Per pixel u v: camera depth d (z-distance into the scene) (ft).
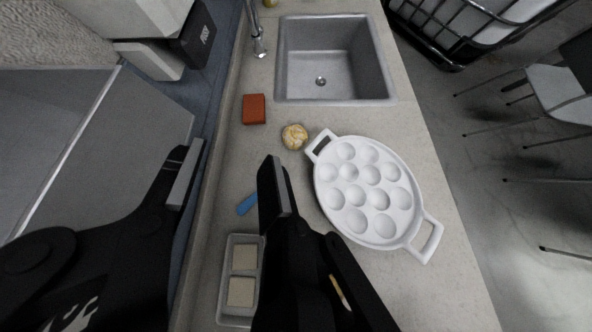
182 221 1.003
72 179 0.225
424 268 1.070
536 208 3.570
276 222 0.238
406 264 1.083
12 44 0.391
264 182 0.305
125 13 0.458
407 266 1.078
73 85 0.344
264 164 0.333
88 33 0.535
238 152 1.468
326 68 2.610
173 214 0.177
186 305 0.957
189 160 0.226
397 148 1.413
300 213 1.239
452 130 4.411
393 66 1.800
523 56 5.360
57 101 0.421
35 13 0.425
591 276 3.072
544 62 5.217
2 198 0.372
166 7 0.480
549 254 3.235
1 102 0.370
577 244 3.279
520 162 3.984
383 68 1.789
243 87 1.778
